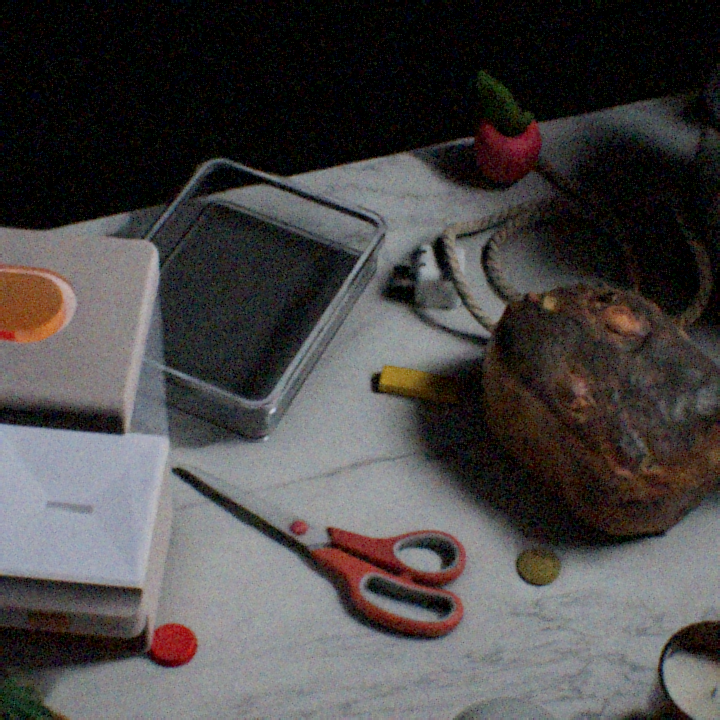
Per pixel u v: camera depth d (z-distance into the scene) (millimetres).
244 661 1018
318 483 1106
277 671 1015
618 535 1093
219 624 1034
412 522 1090
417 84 2720
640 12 2875
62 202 2506
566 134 1335
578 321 1084
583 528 1095
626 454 1034
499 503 1104
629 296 1108
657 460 1037
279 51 2753
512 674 1023
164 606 1040
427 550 1077
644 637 1045
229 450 1119
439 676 1020
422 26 2815
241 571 1059
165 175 2554
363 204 1272
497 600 1056
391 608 1048
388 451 1126
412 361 1177
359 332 1191
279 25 2795
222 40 2763
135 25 2775
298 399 1149
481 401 1139
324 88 2701
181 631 1022
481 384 1132
